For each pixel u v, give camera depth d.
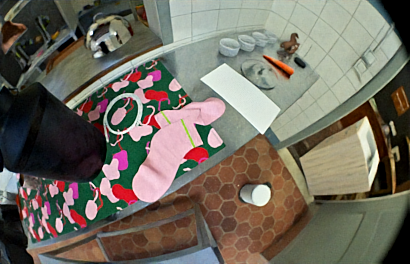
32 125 0.113
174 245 0.952
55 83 0.415
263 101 0.413
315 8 0.251
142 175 0.331
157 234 0.992
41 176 0.155
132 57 0.455
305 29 0.400
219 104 0.393
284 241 0.799
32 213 0.243
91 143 0.288
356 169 0.453
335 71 0.375
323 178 0.849
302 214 0.959
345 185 0.559
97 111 0.412
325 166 0.824
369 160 0.434
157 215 1.061
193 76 0.453
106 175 0.335
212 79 0.444
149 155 0.354
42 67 1.295
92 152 0.289
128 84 0.448
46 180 0.313
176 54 0.502
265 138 1.304
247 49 0.504
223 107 0.401
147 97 0.423
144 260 0.312
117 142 0.370
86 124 0.291
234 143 0.366
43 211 0.262
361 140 0.421
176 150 0.358
